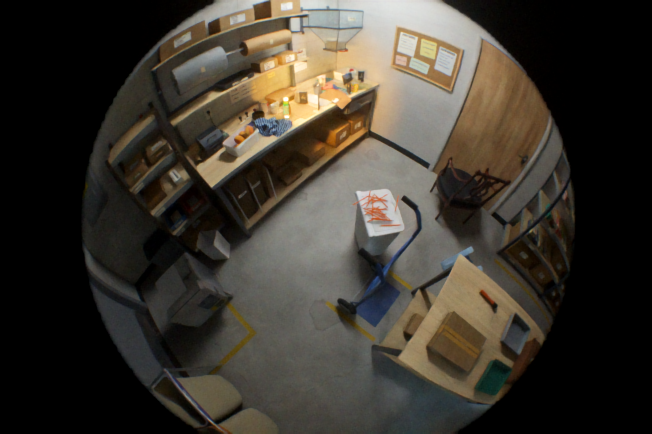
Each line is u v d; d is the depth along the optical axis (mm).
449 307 947
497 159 1746
